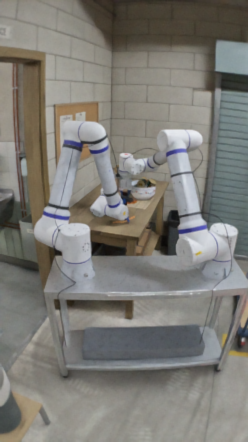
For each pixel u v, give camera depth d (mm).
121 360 1845
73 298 1508
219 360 1835
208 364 1838
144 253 3031
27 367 1878
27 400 1366
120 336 1931
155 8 2473
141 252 2911
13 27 1292
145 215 2359
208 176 3046
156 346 1848
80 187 2658
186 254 1484
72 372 1882
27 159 1952
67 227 1550
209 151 3004
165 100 2906
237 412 1533
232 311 2508
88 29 2173
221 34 2425
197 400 1665
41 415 1395
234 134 2795
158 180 3306
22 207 2729
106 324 2367
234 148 2855
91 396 1700
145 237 3153
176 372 1905
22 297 2624
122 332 1967
